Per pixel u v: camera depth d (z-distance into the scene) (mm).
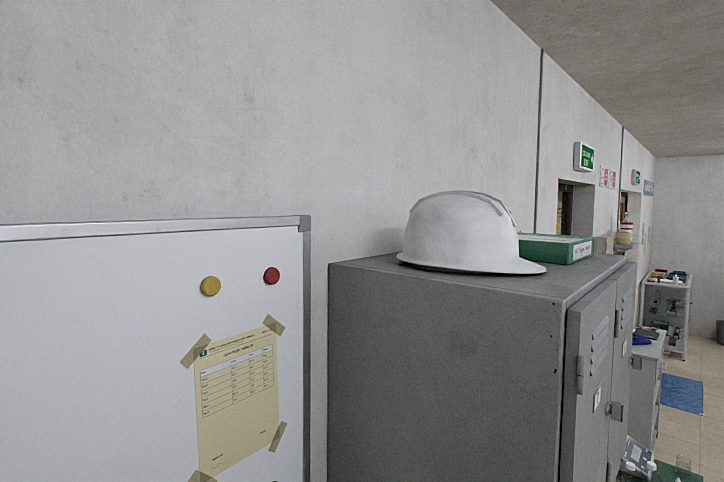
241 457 631
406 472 681
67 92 459
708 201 5498
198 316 565
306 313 717
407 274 675
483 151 1323
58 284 439
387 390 702
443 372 623
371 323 721
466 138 1225
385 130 915
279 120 687
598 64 1899
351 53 816
